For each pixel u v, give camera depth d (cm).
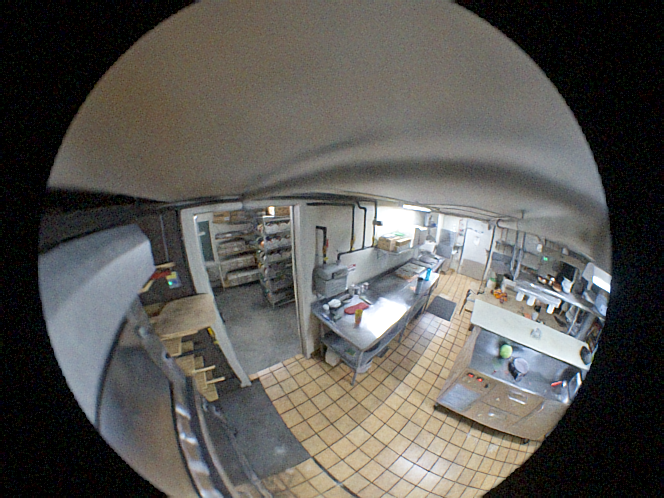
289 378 164.8
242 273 384.2
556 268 131.2
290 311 304.4
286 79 7.1
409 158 15.2
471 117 7.1
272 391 143.4
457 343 189.8
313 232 152.6
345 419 112.7
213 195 83.3
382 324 148.2
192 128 10.4
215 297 328.1
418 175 14.9
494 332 84.1
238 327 246.4
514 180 6.8
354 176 21.4
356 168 20.7
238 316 275.3
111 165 6.2
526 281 65.0
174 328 58.4
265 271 290.0
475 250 396.2
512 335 69.4
